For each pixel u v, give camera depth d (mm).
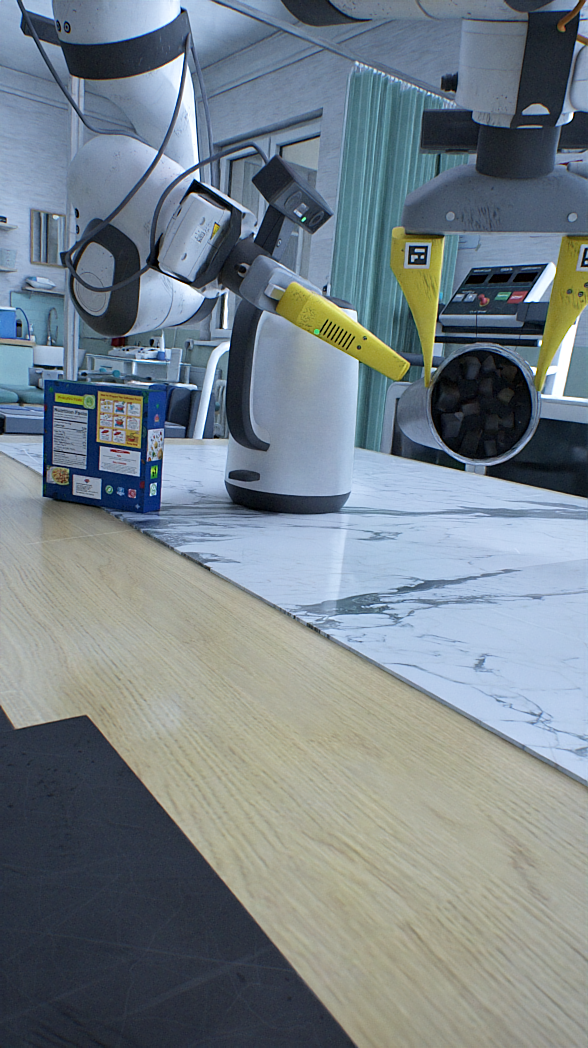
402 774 335
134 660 430
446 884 266
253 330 774
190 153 765
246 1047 156
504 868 277
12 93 5811
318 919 243
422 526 864
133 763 324
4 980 167
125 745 338
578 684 447
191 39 688
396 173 3425
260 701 393
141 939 181
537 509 1051
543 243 3372
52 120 6028
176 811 293
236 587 582
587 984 228
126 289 717
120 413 786
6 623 468
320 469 854
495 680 441
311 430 841
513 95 449
